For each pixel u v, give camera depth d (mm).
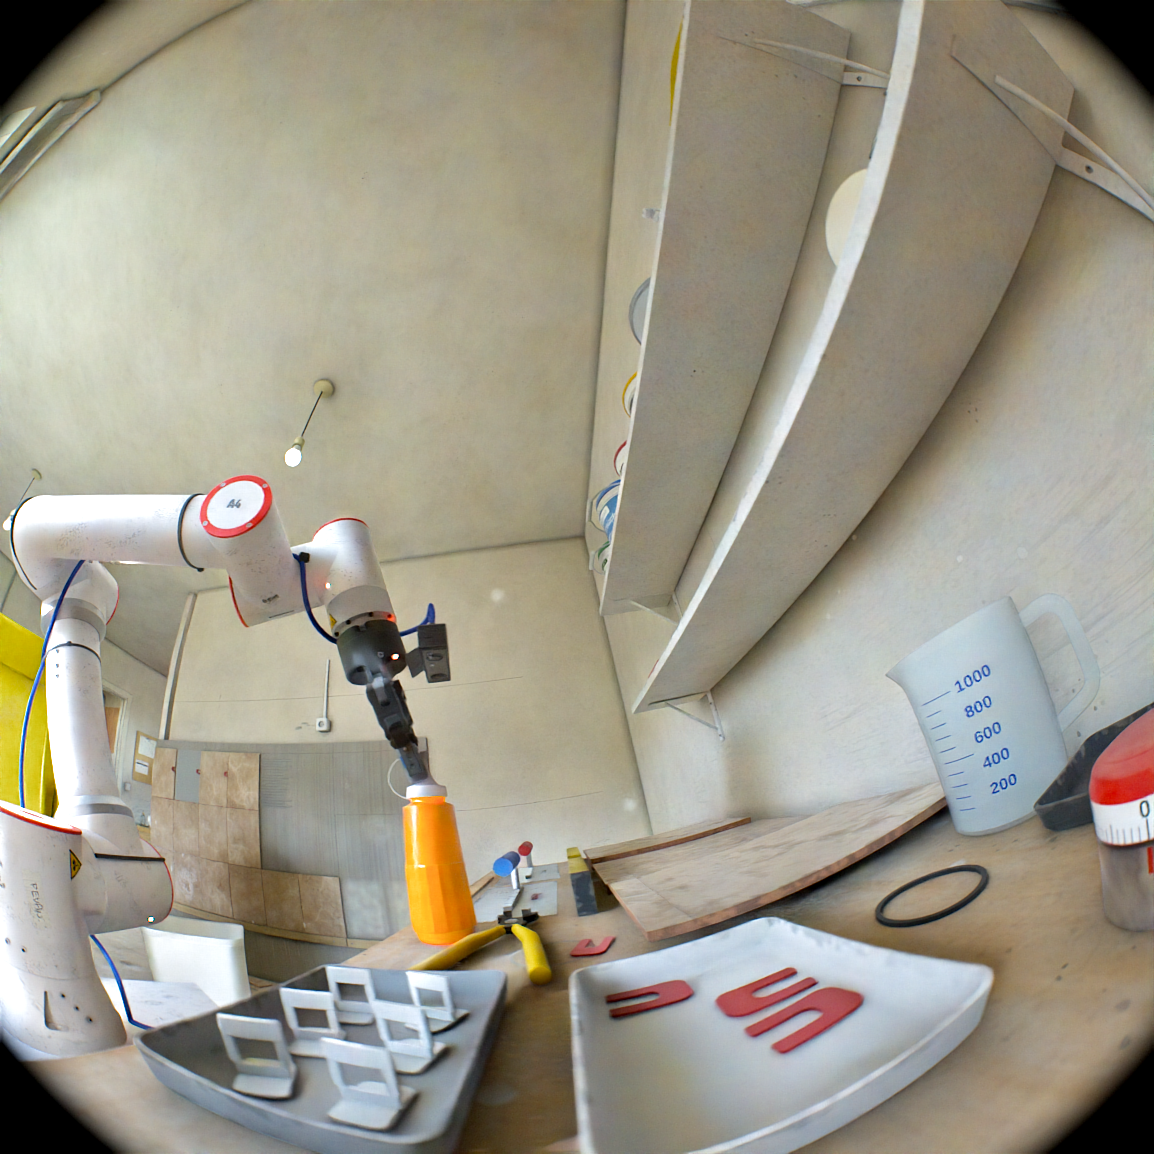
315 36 330
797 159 305
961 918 94
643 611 1541
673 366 577
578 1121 53
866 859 249
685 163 321
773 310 504
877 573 432
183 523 286
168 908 218
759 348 561
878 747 433
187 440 1404
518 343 1541
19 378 583
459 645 2269
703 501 866
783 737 672
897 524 390
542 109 774
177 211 616
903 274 184
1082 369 134
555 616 2398
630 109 725
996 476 250
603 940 249
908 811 247
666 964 162
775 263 438
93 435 1095
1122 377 99
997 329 203
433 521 2332
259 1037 54
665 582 1134
